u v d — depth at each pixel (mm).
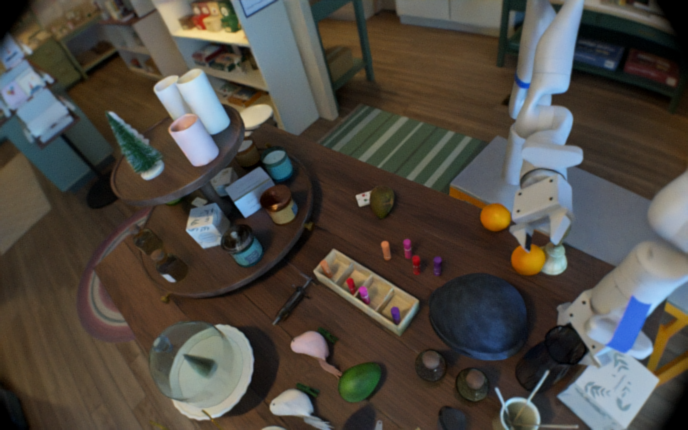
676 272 324
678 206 300
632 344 369
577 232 934
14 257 2590
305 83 2520
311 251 978
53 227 2705
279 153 1096
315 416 703
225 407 661
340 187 1116
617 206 953
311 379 754
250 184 1014
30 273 2402
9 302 2255
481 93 2534
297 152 1283
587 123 2110
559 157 494
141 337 917
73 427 1552
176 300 972
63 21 4875
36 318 2090
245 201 999
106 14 3838
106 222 2558
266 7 2009
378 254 923
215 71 2724
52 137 2220
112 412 1576
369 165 1152
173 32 2666
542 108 607
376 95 2811
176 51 3749
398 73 2959
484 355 671
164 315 948
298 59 2374
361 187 1095
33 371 1820
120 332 1875
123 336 1848
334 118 2716
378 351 762
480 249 865
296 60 2365
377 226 983
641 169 1793
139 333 927
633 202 948
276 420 713
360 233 981
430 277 848
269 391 756
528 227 514
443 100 2574
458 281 705
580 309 474
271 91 2320
